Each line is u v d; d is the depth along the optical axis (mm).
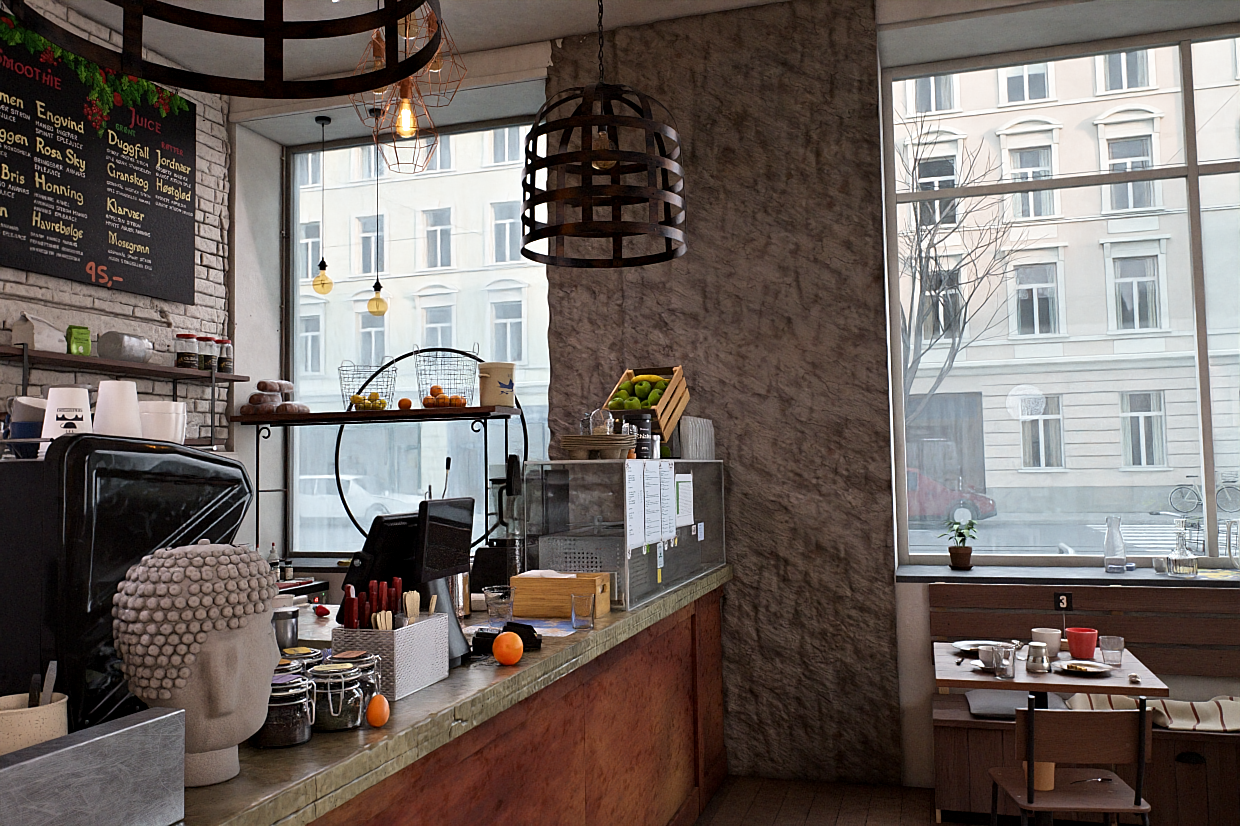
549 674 2525
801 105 4844
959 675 3375
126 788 1281
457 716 2028
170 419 1938
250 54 5403
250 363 5940
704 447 4901
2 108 4374
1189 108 4806
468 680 2249
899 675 4580
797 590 4726
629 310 5049
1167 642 4209
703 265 4941
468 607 3201
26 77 4497
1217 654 4152
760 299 4843
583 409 5096
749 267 4874
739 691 4787
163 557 1525
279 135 6122
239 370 5843
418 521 2348
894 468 5088
